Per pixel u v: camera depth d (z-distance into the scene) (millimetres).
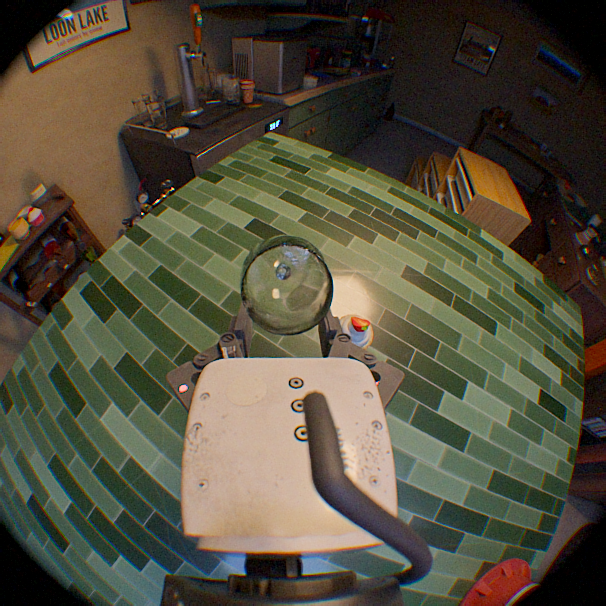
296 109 1178
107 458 304
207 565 241
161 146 828
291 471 82
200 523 63
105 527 240
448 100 2509
